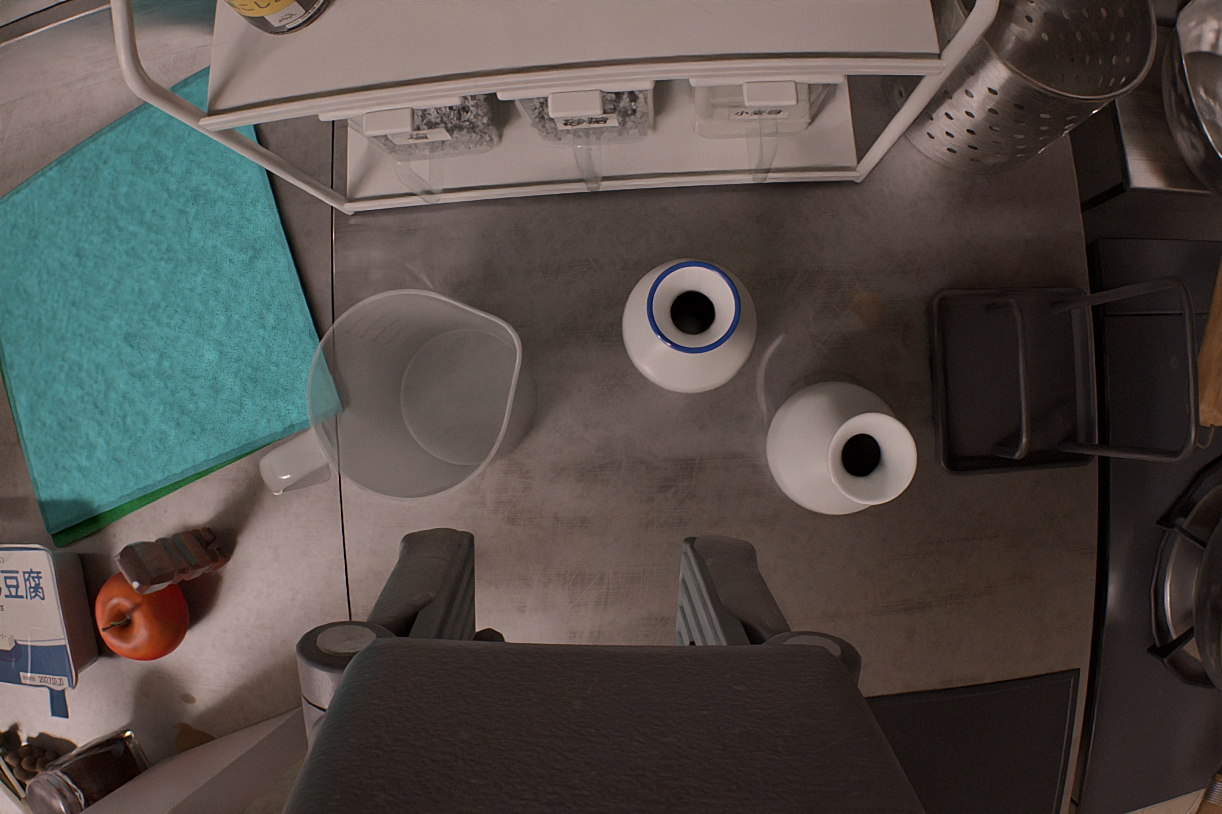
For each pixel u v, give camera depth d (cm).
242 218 51.1
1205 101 47.5
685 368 41.3
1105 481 55.0
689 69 30.4
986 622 47.3
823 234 48.6
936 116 42.7
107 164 52.2
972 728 47.0
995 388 47.1
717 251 49.1
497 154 48.7
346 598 50.6
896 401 48.0
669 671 5.0
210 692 51.4
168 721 51.7
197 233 51.3
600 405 49.5
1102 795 53.5
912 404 48.0
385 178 49.2
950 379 47.4
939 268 47.9
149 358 51.5
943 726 47.2
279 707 51.0
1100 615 54.8
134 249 51.8
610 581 49.3
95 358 51.9
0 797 53.4
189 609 51.6
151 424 51.4
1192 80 47.6
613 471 49.4
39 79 51.4
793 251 48.7
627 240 49.5
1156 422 54.0
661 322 36.2
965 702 47.1
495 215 50.2
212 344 51.1
